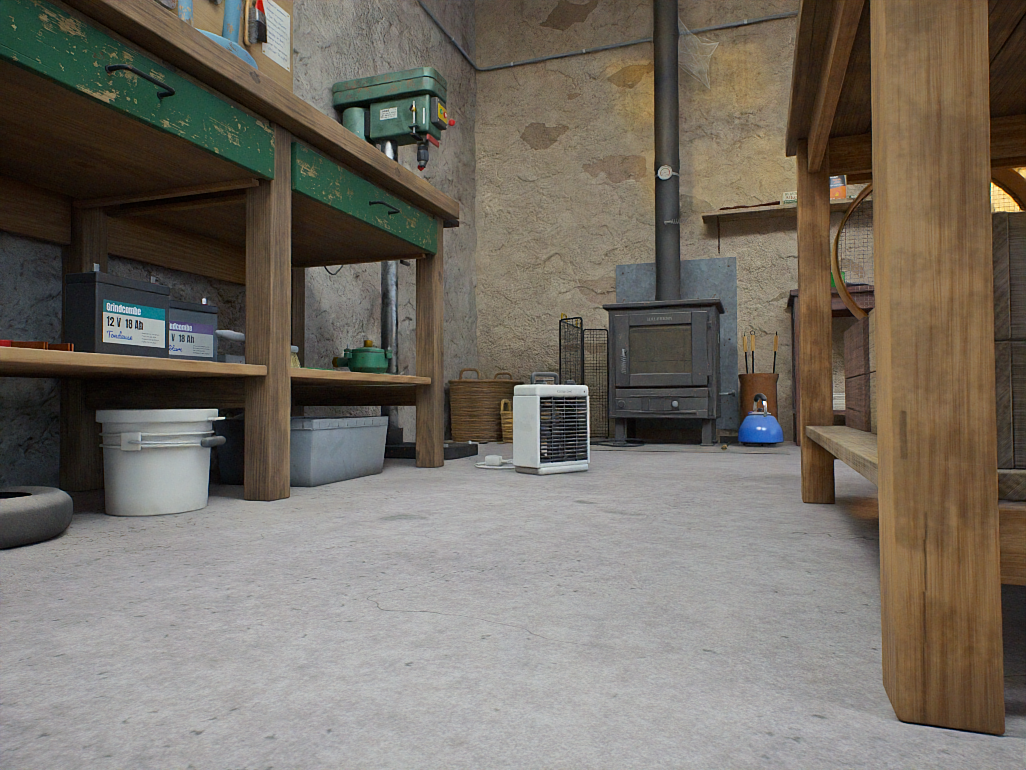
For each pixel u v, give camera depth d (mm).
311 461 1729
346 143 1692
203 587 799
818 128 1213
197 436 1367
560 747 425
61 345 1120
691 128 3904
